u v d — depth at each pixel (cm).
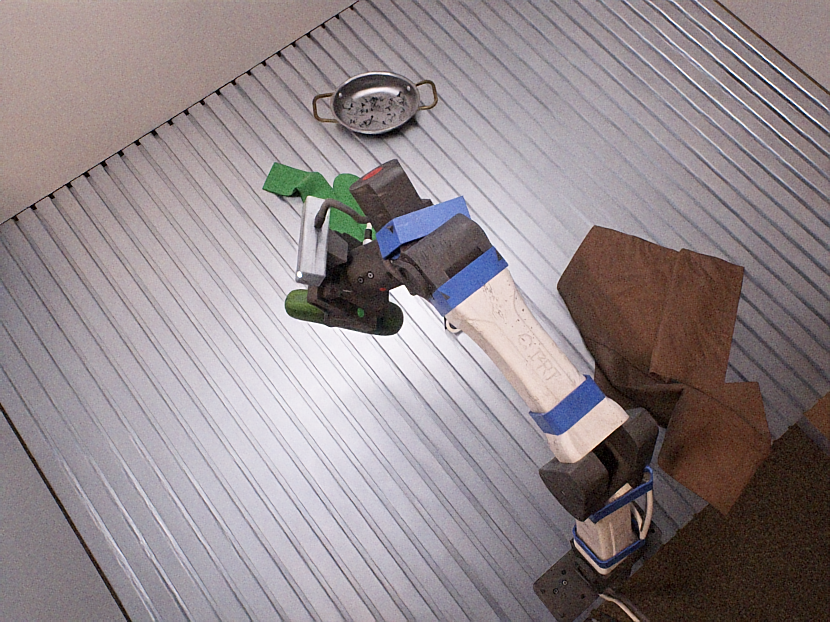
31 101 97.2
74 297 106.7
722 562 163.9
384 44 122.5
